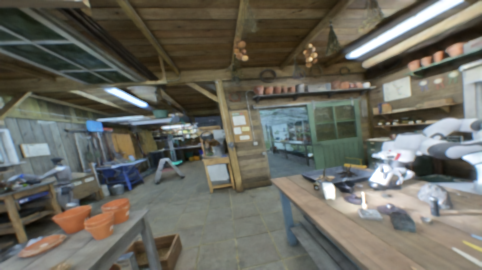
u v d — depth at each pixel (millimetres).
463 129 987
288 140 5802
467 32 1743
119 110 4284
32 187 1991
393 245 521
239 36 1579
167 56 1896
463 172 1986
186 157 7547
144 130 6388
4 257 966
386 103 2685
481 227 558
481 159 1009
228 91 2642
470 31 1722
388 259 472
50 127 2892
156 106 4308
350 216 707
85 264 586
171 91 3328
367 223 646
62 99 3093
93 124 3616
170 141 6310
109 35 1053
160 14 1278
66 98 3066
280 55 2288
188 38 1644
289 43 1966
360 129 3003
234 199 2433
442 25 1575
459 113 1920
